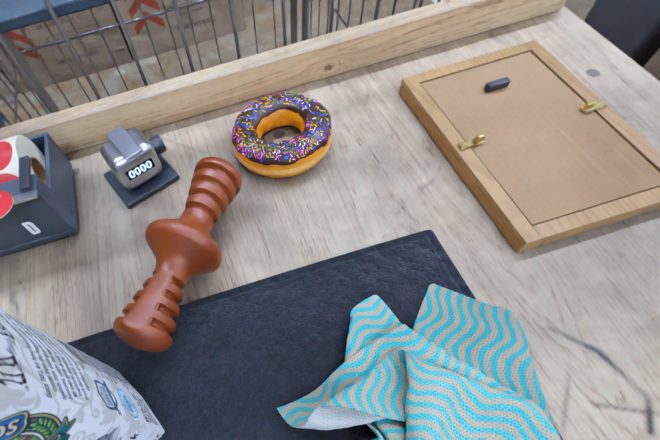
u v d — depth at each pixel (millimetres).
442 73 389
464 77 384
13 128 386
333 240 335
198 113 421
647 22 1147
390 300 300
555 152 332
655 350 268
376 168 365
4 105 1882
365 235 334
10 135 383
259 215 355
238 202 365
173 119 419
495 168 331
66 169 381
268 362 288
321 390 273
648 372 262
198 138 409
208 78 390
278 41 1878
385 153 372
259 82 409
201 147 402
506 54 391
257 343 296
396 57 431
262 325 302
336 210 349
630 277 293
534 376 252
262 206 359
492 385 254
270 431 267
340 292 308
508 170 329
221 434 269
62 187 357
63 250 361
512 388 255
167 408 281
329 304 304
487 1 402
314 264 321
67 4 374
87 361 221
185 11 1799
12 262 361
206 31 1903
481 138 338
